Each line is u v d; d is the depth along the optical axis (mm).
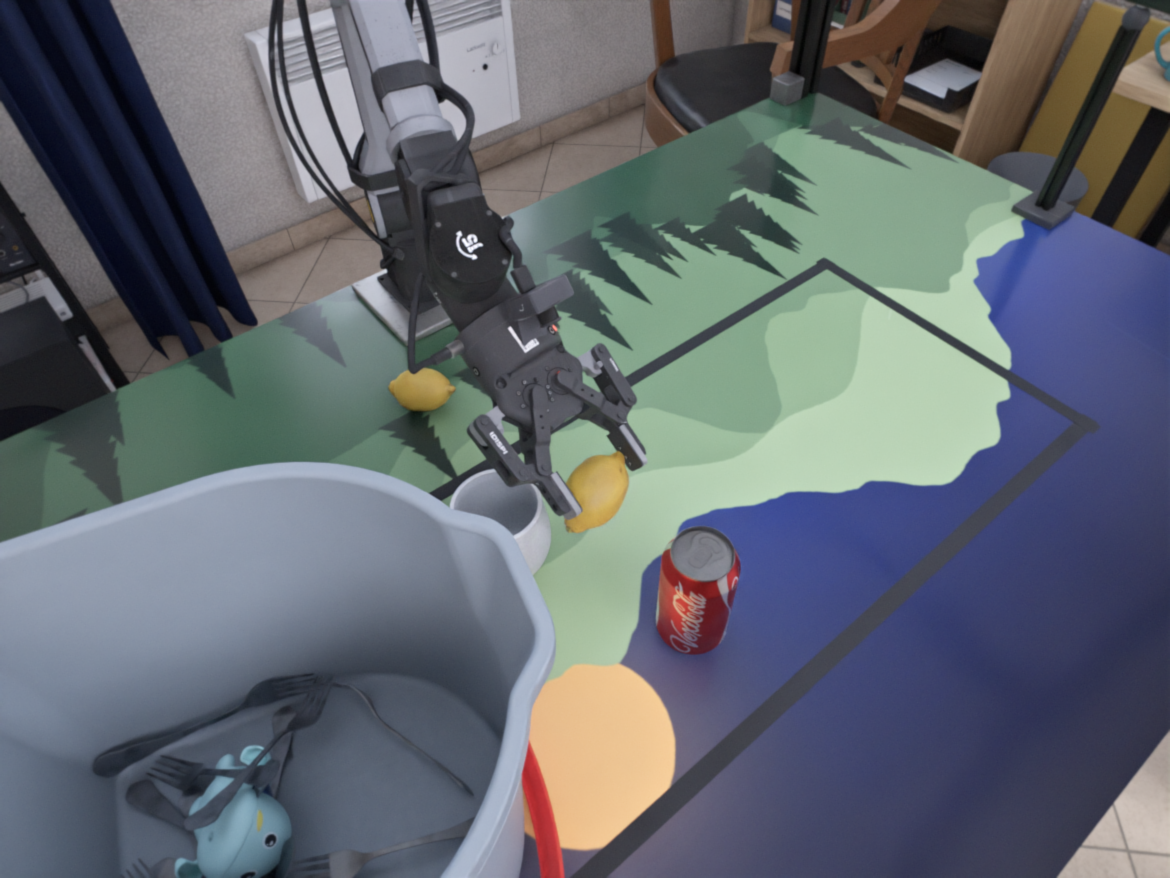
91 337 1801
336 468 476
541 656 395
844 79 1875
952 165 1178
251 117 2062
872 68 1869
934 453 815
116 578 485
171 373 909
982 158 2209
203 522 484
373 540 514
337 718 637
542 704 647
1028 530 751
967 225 1078
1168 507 766
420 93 617
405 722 634
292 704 646
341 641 618
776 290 992
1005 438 827
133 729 591
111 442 841
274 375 904
